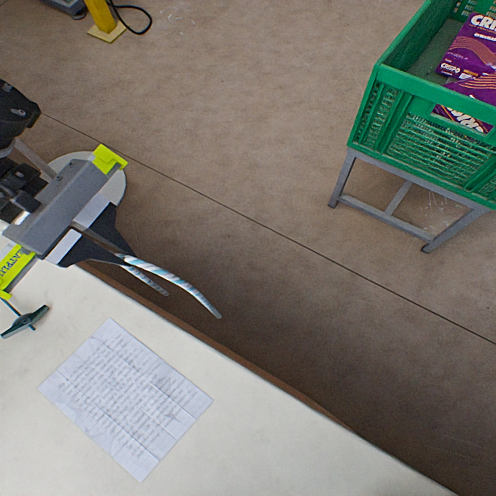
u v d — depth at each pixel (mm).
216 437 454
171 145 1534
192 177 1477
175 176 1482
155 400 471
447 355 1207
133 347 495
